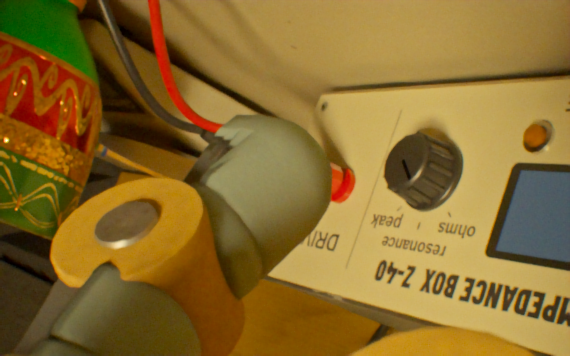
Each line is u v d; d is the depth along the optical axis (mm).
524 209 256
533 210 253
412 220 295
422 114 314
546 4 239
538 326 235
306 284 330
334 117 361
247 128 90
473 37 280
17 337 1018
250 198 84
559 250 239
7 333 1018
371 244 308
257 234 84
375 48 322
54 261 79
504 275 252
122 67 407
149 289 75
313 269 330
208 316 81
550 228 245
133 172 1032
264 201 85
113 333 71
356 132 343
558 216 244
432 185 280
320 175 90
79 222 83
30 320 983
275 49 366
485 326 250
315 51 350
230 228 82
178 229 78
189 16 363
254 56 386
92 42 396
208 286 80
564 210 244
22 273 1071
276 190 86
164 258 75
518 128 271
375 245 306
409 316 278
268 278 353
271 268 88
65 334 70
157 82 420
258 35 355
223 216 82
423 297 276
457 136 293
